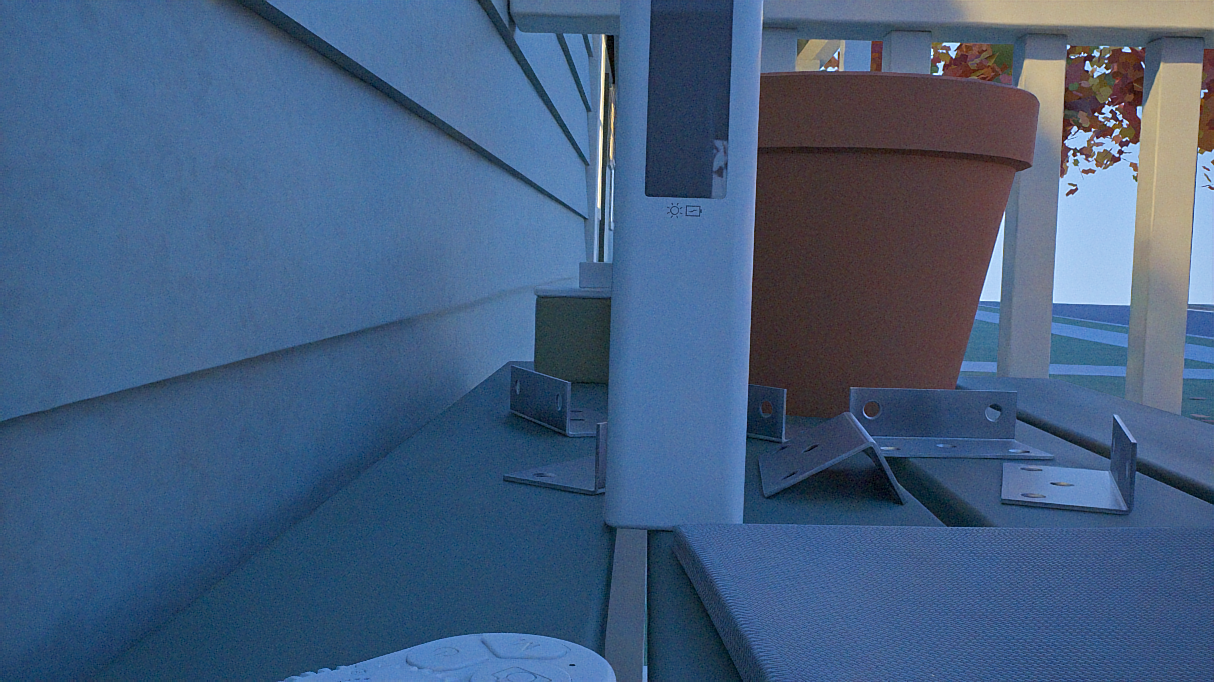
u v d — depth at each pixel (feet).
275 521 1.377
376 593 0.867
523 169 3.857
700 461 1.080
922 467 1.481
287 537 1.026
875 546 0.970
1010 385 2.551
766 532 0.989
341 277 1.609
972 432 1.689
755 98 1.065
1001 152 1.861
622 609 3.465
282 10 1.296
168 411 1.091
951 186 1.852
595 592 0.892
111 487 0.969
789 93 1.793
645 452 1.082
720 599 0.769
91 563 0.928
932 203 1.849
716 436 1.078
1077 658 0.721
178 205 1.058
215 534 1.189
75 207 0.867
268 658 0.724
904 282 1.873
